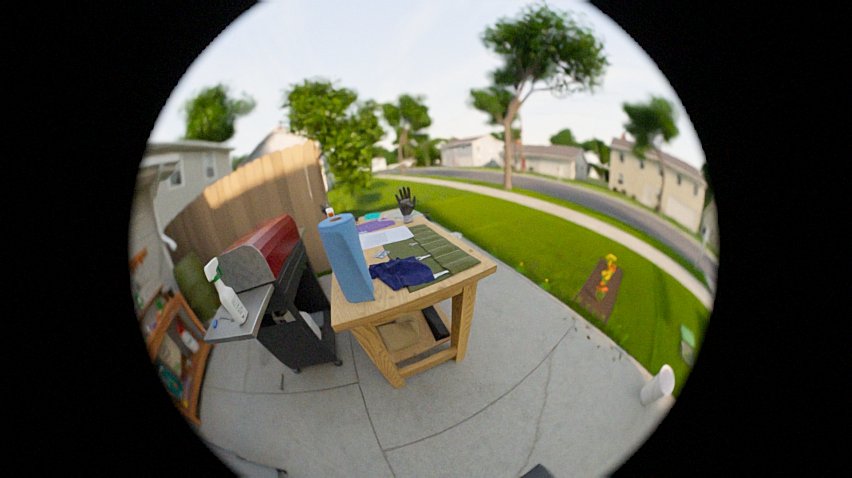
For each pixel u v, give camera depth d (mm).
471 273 594
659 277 821
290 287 731
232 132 5682
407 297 518
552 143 37005
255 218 1448
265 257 550
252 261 510
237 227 1335
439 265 657
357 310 476
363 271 487
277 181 1452
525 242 2425
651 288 801
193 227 833
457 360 1013
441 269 632
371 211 4927
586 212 3676
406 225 1088
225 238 1257
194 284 661
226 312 373
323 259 2102
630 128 3552
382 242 887
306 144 1446
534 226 2948
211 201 966
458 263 630
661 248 1275
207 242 1069
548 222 3095
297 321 726
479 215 3745
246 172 1172
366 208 5303
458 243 806
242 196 1249
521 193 5870
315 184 1701
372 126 4636
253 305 444
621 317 829
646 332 483
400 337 928
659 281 774
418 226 1025
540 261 1946
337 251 405
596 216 3350
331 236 382
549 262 1873
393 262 663
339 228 392
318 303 1365
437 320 1102
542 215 3516
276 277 610
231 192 1136
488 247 2403
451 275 588
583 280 1465
